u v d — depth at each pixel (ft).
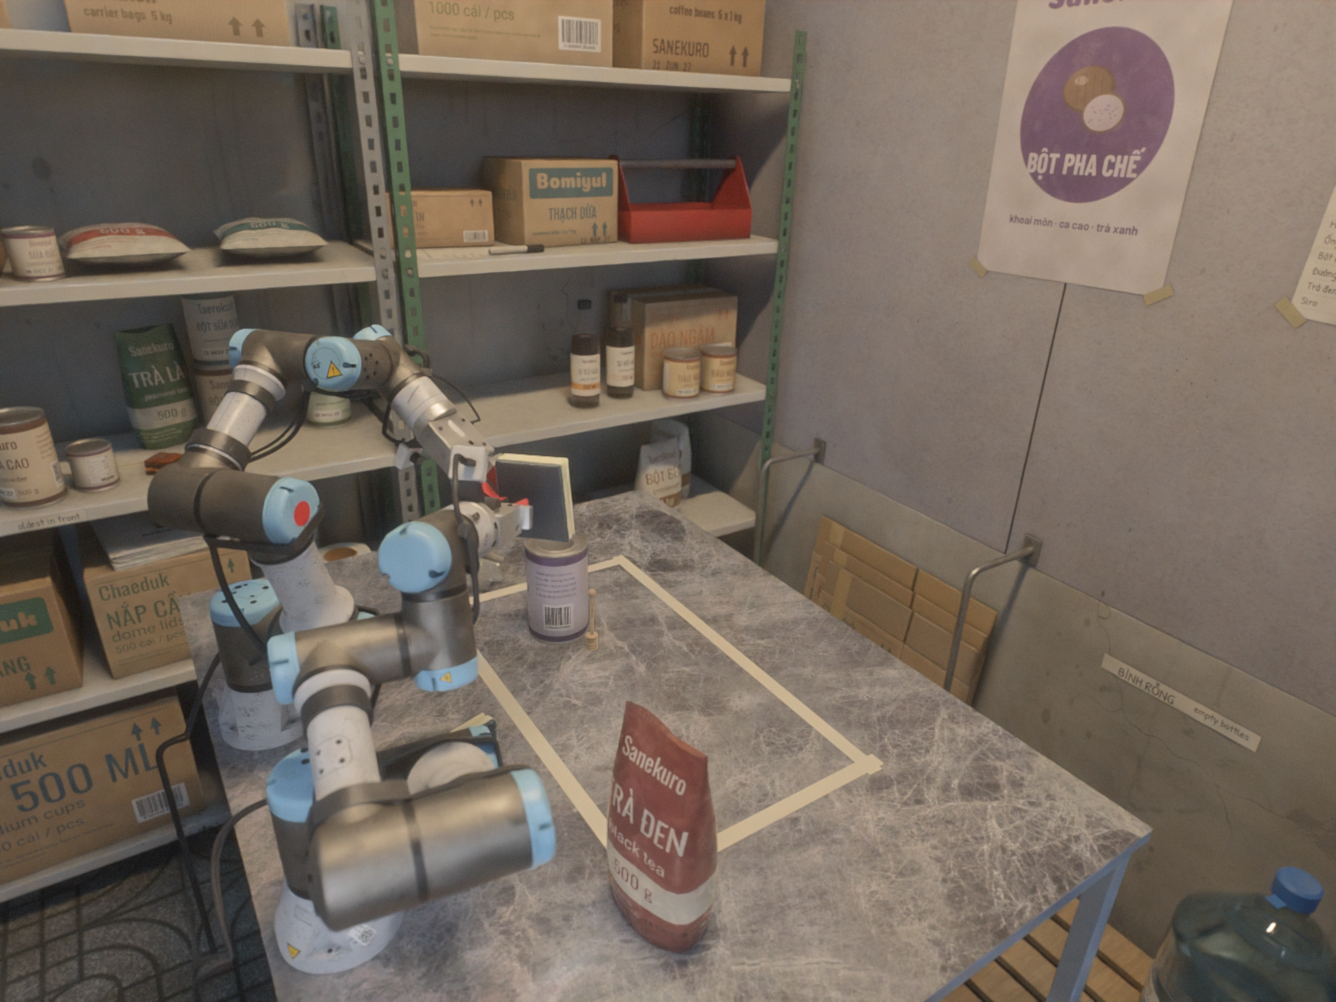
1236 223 4.521
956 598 6.655
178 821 3.885
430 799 2.134
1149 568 5.316
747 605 4.981
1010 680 6.416
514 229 6.490
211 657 4.354
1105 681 5.739
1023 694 6.340
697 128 8.022
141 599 5.619
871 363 6.956
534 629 4.568
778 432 8.166
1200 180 4.625
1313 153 4.177
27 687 5.449
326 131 6.278
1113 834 3.450
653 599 5.009
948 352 6.280
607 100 7.446
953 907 3.104
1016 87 5.401
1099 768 5.917
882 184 6.481
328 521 7.481
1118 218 5.023
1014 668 6.361
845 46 6.511
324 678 2.383
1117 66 4.860
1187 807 5.427
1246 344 4.599
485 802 2.124
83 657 5.931
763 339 8.070
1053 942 5.790
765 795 3.588
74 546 6.466
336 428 6.510
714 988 2.787
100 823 5.974
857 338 7.032
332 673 2.394
